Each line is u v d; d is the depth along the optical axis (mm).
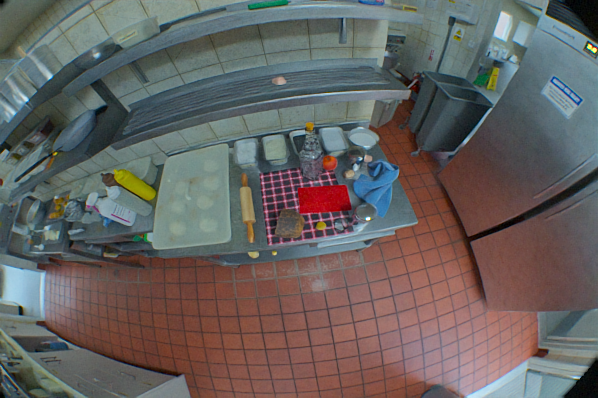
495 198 939
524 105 527
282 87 540
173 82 595
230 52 526
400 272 1332
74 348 993
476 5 589
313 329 1208
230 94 543
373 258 1422
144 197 859
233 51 525
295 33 481
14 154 477
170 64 519
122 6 247
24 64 180
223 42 484
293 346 1153
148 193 857
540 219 584
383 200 725
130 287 1487
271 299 1361
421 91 1456
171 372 1045
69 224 912
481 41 910
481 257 1089
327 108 832
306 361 1076
